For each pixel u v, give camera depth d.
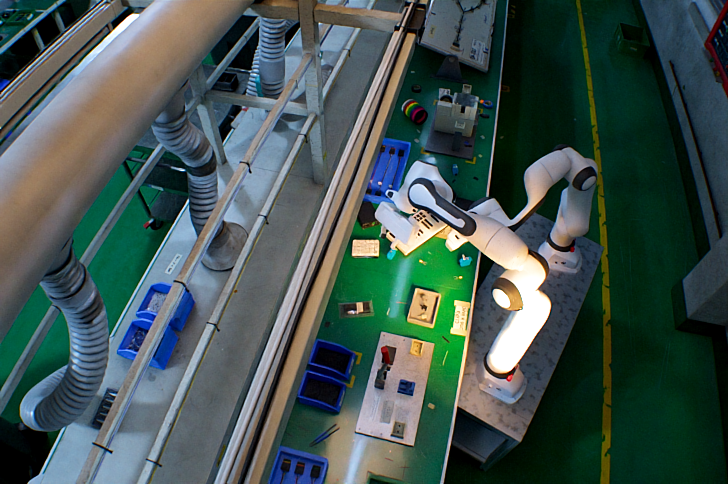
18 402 2.467
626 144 3.854
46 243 0.633
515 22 4.990
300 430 1.709
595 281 3.043
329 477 1.610
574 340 2.793
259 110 1.982
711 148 3.240
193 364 0.992
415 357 1.874
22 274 0.596
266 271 1.516
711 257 2.584
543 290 2.256
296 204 1.680
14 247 0.584
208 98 1.547
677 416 2.492
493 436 2.314
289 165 1.345
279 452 1.613
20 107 1.041
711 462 2.323
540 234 2.455
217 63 3.844
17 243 0.588
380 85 1.008
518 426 1.871
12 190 0.600
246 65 3.905
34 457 2.188
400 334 1.948
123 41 0.805
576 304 2.210
